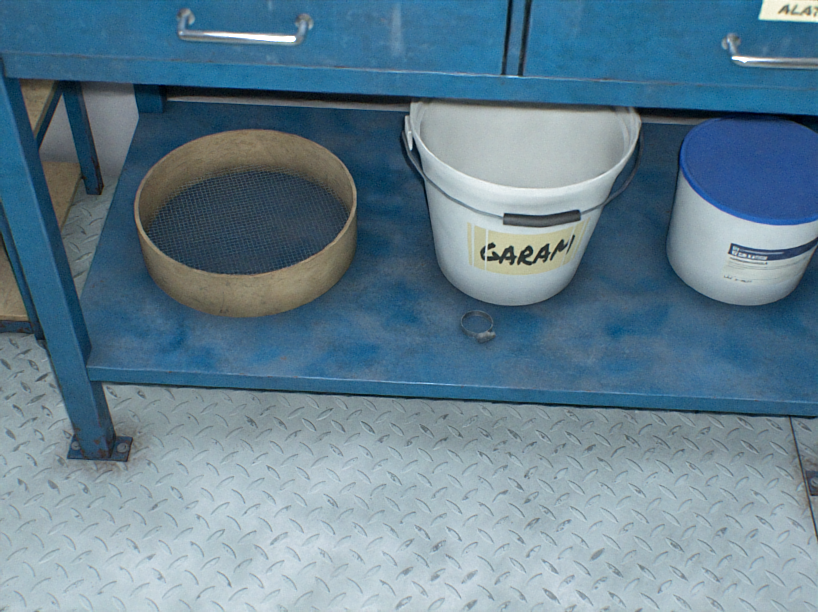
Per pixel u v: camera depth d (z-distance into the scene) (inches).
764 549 59.70
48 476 61.67
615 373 57.34
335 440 63.76
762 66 40.52
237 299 58.28
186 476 61.89
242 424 64.35
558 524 60.42
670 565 58.92
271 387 57.34
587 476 62.54
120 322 58.83
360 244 63.18
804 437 64.71
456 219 56.02
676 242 61.14
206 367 56.95
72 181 74.85
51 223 50.48
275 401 65.51
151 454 62.81
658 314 60.15
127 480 61.62
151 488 61.31
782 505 61.58
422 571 58.33
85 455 62.15
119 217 64.17
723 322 59.88
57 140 76.33
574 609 57.09
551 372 57.28
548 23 41.16
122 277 61.01
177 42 42.44
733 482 62.51
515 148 62.87
